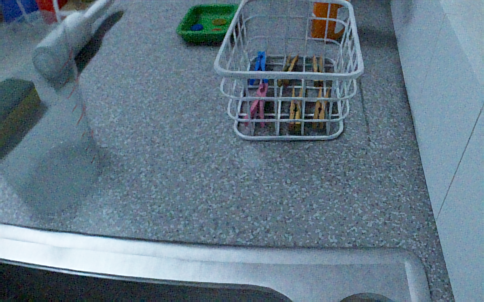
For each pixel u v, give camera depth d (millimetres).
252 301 250
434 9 395
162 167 273
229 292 234
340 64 450
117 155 257
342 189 339
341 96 439
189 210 258
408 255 308
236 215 275
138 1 448
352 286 270
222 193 284
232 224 268
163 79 349
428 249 324
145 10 436
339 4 488
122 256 201
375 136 408
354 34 381
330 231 302
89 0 1526
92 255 187
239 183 299
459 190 296
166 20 435
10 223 156
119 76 323
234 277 236
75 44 293
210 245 243
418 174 388
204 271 228
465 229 281
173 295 219
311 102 413
